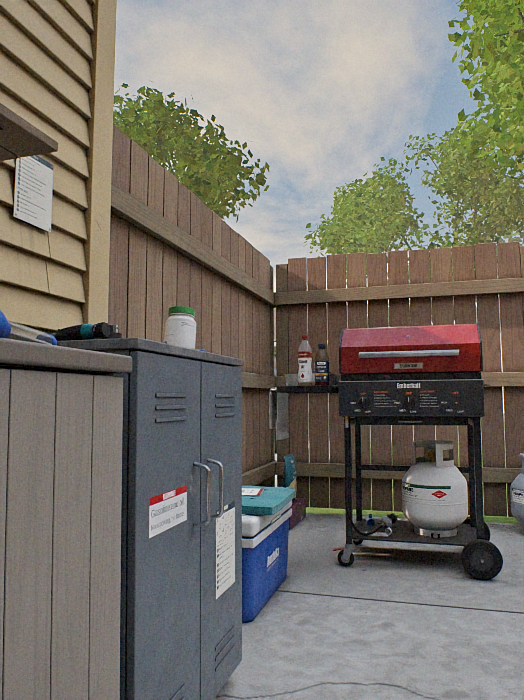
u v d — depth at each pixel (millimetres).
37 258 1525
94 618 826
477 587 2251
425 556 2709
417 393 2435
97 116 1781
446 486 2517
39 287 1509
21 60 1456
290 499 2255
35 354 706
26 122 944
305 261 3928
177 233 2407
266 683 1499
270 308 3976
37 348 710
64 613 758
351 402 2516
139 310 2147
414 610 2015
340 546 2910
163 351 1111
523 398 3438
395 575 2421
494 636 1780
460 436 3528
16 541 675
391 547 2881
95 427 847
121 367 906
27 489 697
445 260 3648
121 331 2016
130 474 1004
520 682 1483
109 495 878
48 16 1572
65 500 770
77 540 793
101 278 1780
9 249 1420
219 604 1369
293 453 3837
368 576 2411
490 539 3018
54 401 755
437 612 1992
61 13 1641
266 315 3872
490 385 3465
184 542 1186
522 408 3435
